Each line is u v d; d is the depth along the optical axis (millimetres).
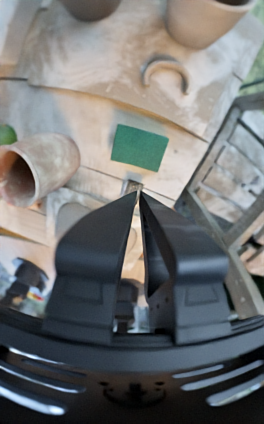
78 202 257
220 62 108
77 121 179
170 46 103
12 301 398
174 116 165
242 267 220
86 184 247
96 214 55
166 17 67
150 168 204
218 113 163
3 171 126
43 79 125
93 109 169
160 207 73
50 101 155
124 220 54
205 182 476
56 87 136
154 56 114
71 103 161
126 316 460
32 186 178
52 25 74
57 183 162
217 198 514
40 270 532
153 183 244
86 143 202
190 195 470
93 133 192
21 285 476
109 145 205
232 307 1425
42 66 112
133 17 78
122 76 133
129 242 308
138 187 237
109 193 258
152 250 78
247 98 255
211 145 420
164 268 73
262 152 379
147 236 82
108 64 122
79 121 180
